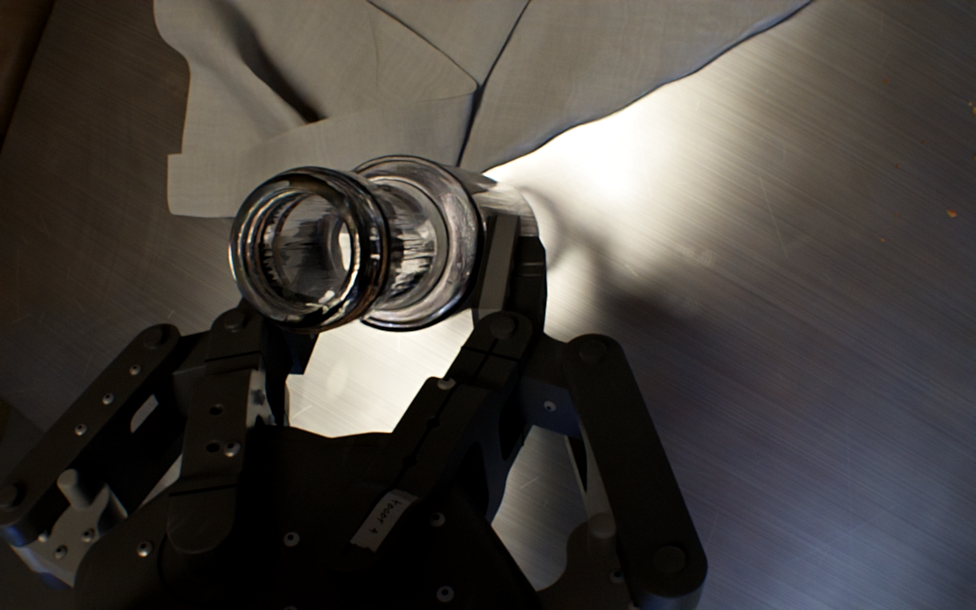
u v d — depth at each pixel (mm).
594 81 278
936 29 256
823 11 265
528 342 160
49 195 351
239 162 320
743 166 281
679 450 301
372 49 304
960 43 255
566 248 300
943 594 284
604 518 128
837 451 287
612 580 127
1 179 357
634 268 295
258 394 157
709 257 288
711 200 285
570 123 285
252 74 289
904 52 261
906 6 258
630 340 299
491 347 159
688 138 284
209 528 124
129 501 164
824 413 286
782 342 286
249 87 293
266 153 309
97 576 128
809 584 296
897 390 278
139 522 136
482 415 144
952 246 266
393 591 123
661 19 268
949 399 274
